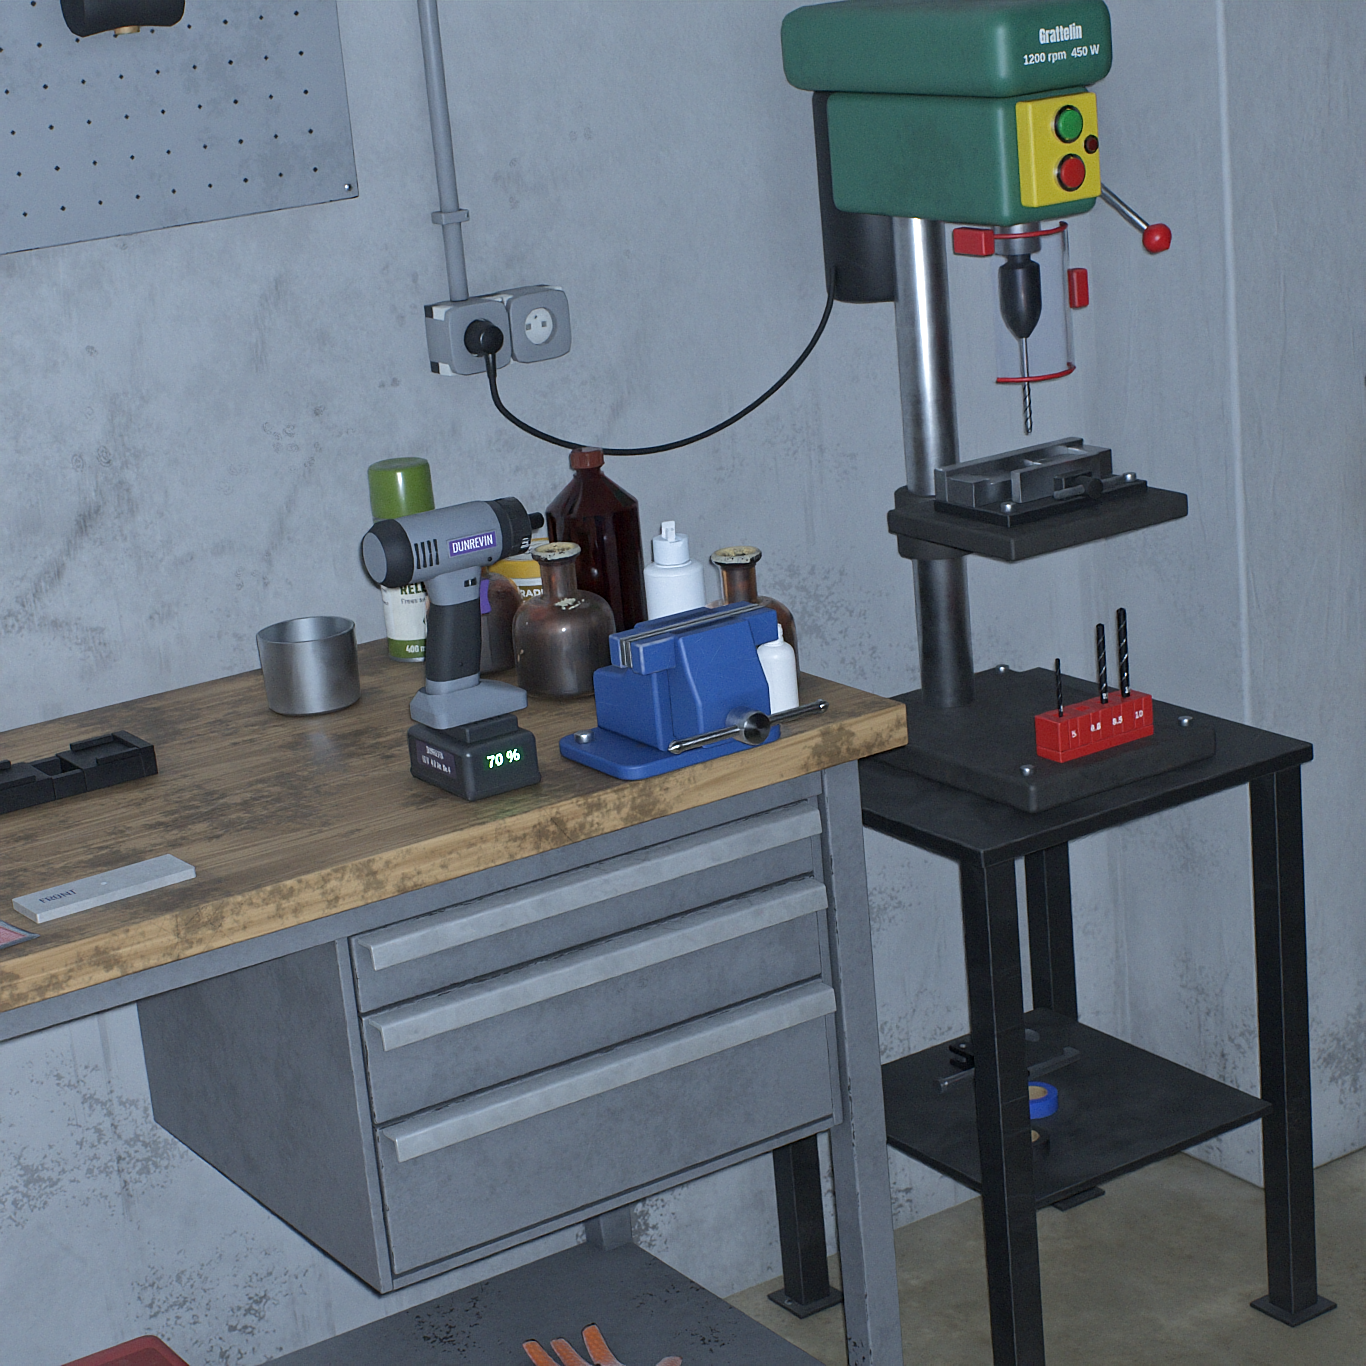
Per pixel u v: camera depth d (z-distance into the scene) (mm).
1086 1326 3380
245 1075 2722
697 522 3294
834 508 3396
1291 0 3316
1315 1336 3311
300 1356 3147
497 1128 2563
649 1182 2709
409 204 3024
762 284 3283
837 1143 2842
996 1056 3025
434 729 2581
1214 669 3518
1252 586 3452
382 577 2490
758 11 3213
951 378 3213
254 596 3010
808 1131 2796
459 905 2530
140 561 2934
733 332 3273
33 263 2816
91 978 2300
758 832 2661
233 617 3002
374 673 2961
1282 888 3211
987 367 3481
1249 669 3476
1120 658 3124
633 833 2613
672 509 3273
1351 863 3635
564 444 3094
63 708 2918
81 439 2876
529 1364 3087
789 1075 2765
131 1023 3023
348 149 2929
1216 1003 3656
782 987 2751
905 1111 3364
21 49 2727
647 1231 3442
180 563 2958
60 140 2764
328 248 2983
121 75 2785
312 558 3039
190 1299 3122
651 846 2631
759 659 2548
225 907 2353
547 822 2508
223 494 2970
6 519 2849
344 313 3007
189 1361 3135
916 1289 3502
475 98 3043
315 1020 2549
